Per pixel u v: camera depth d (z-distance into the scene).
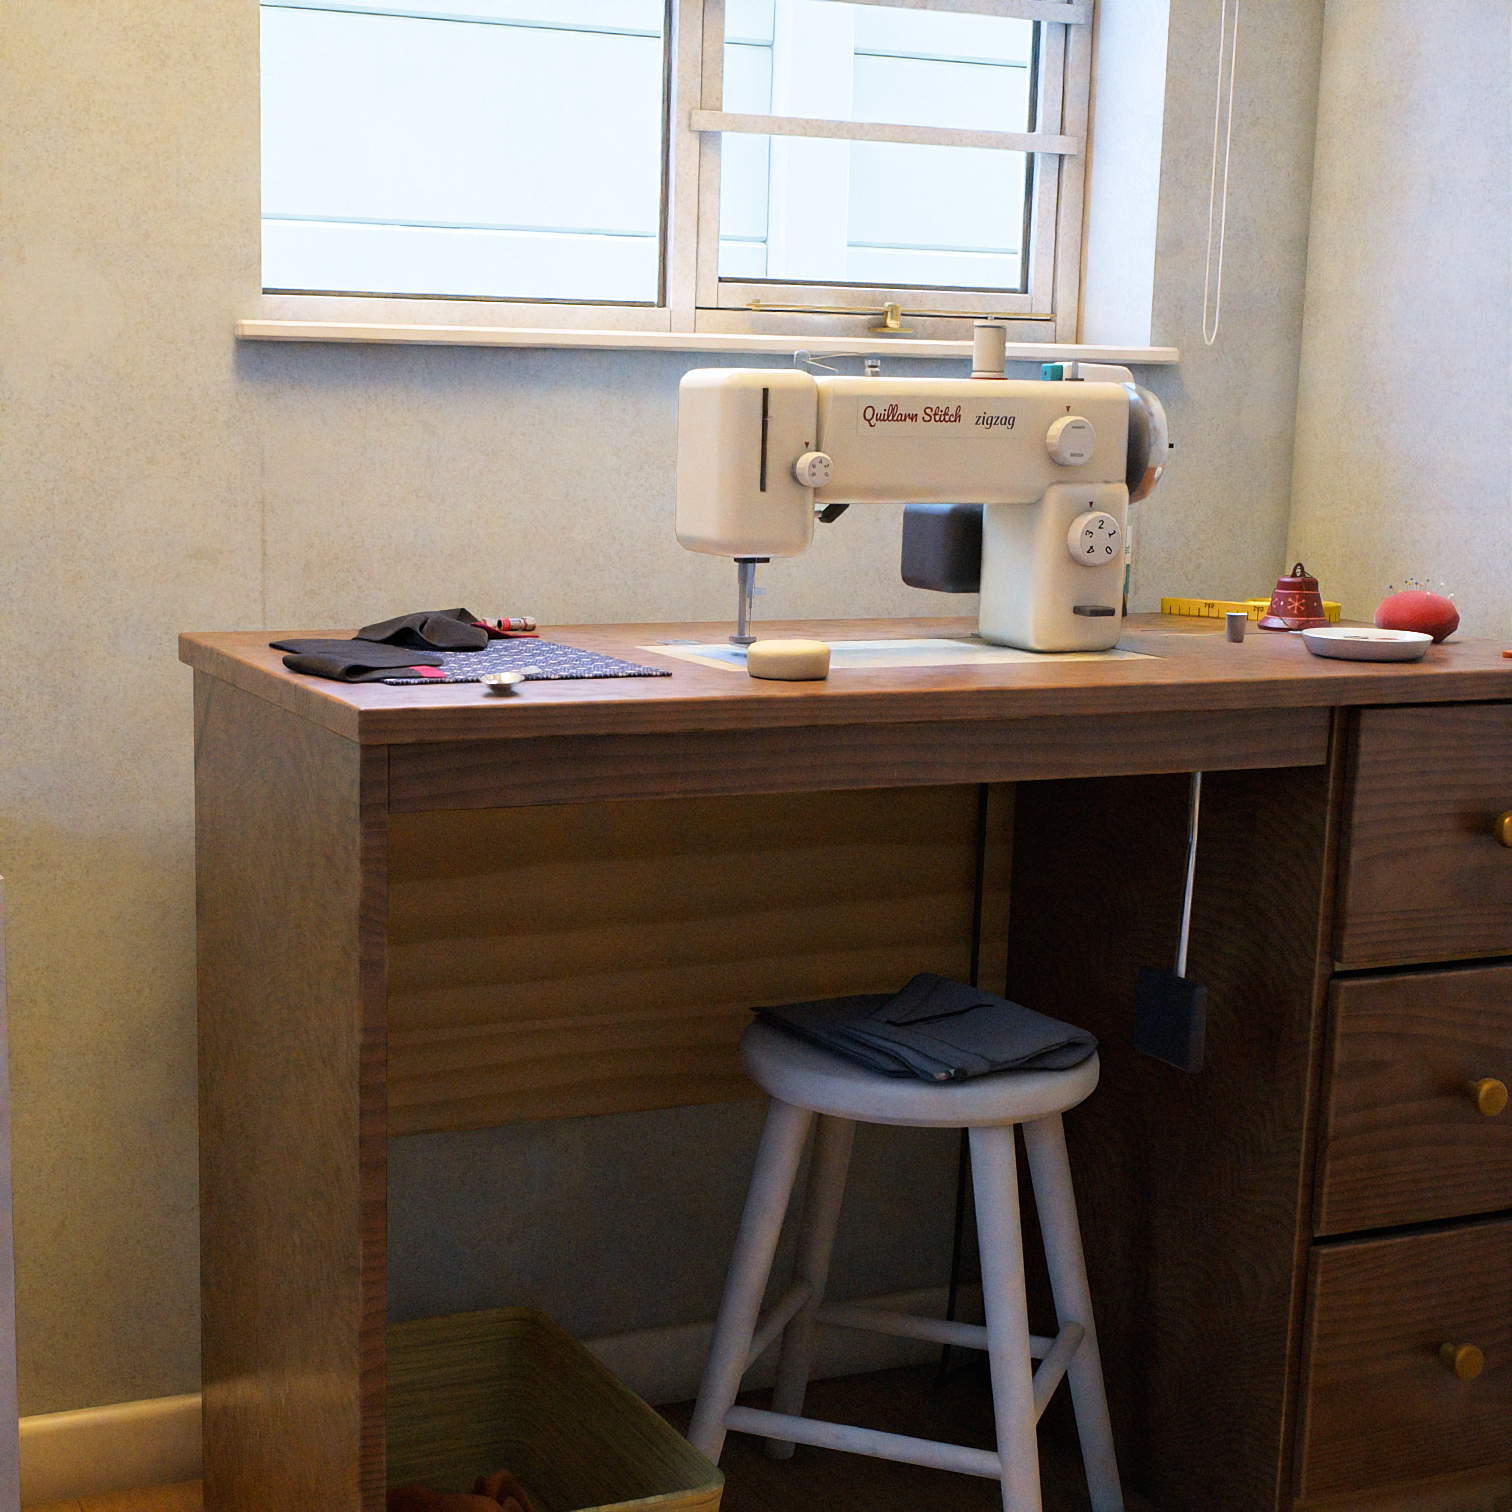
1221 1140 2.041
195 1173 2.142
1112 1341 2.206
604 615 2.201
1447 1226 2.013
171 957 2.098
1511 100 2.169
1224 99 2.362
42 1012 2.062
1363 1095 1.938
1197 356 2.402
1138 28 2.366
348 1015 1.631
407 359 2.087
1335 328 2.399
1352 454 2.386
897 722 1.694
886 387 1.851
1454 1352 1.996
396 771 1.591
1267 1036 1.978
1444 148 2.248
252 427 2.045
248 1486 1.963
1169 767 1.832
